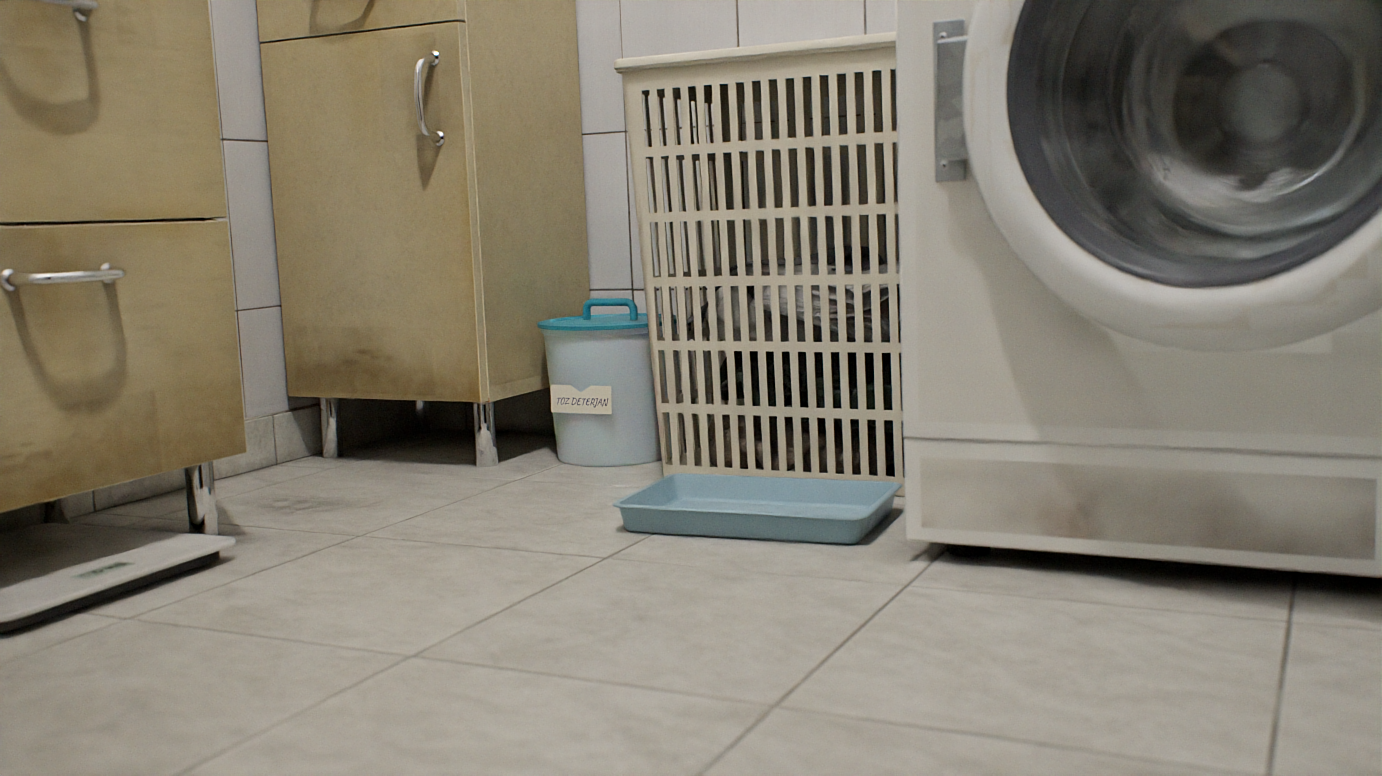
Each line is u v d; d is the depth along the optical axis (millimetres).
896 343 1618
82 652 1170
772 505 1618
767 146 1647
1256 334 1080
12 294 1275
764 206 1984
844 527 1420
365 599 1296
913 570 1321
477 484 1833
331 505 1734
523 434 2243
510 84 1947
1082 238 1164
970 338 1291
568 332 1896
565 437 1946
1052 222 1178
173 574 1397
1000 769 855
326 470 1983
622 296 2151
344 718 987
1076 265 1164
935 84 1272
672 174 1710
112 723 999
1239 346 1100
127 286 1392
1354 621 1122
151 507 1769
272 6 1970
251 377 2008
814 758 882
